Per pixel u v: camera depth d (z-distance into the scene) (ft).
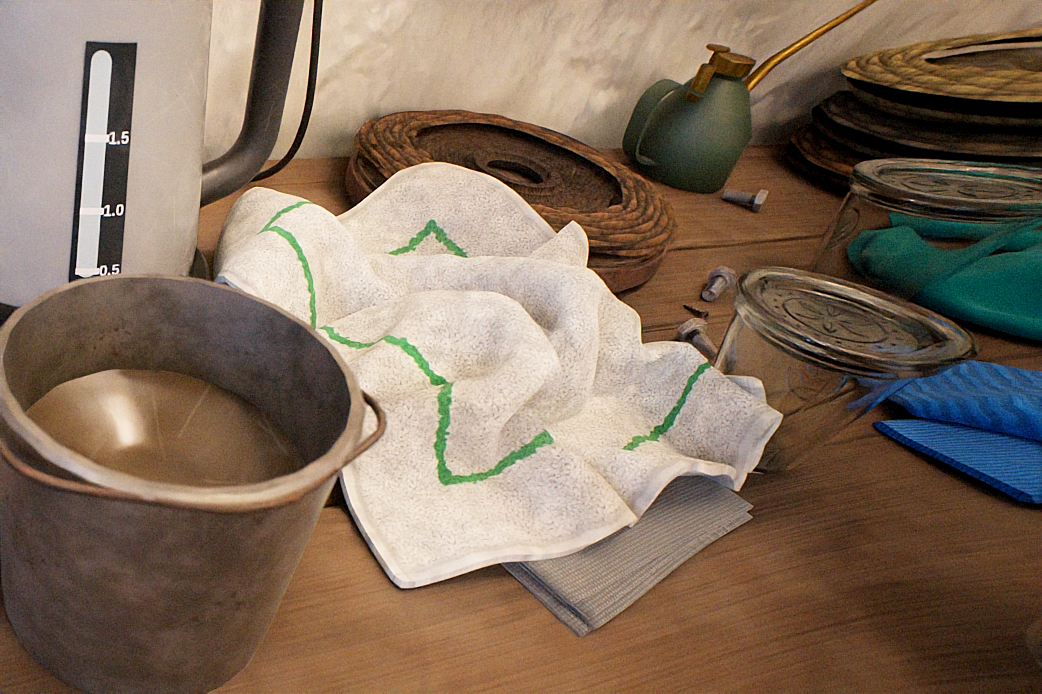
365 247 1.955
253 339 1.075
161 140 1.349
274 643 1.104
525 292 1.493
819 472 1.508
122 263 1.426
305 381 1.025
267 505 0.780
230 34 2.155
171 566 0.842
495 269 1.598
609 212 1.932
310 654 1.097
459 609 1.181
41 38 1.227
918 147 2.533
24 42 1.236
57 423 1.057
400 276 1.720
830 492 1.466
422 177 1.942
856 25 2.836
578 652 1.142
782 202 2.535
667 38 2.611
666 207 2.041
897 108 2.498
